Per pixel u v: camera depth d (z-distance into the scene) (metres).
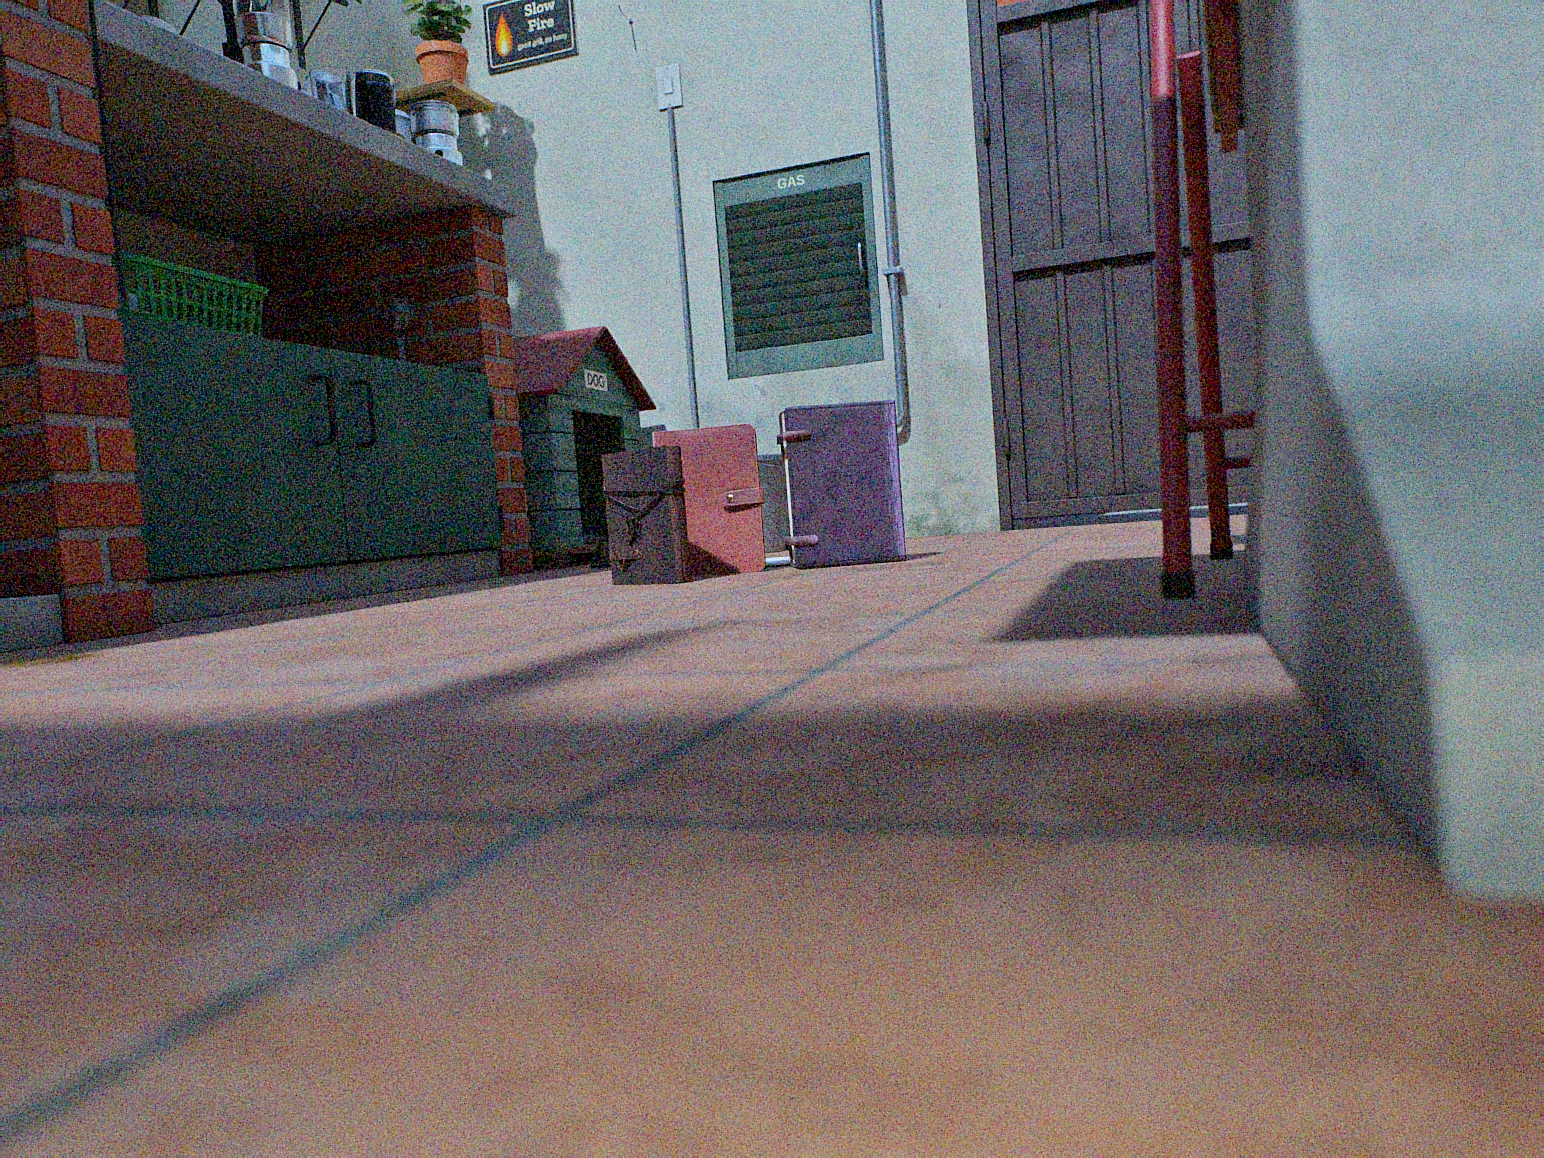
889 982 0.211
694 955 0.232
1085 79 2.782
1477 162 0.358
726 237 3.101
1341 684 0.354
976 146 2.861
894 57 2.909
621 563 1.700
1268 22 0.444
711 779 0.387
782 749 0.427
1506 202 0.356
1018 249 2.865
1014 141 2.849
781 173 3.041
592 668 0.718
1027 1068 0.176
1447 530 0.265
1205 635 0.653
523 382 2.664
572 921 0.257
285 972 0.240
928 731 0.440
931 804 0.333
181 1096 0.189
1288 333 0.435
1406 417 0.312
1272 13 0.430
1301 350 0.401
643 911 0.260
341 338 2.526
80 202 1.389
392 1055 0.197
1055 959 0.216
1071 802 0.324
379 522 2.042
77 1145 0.176
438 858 0.317
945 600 1.013
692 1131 0.165
